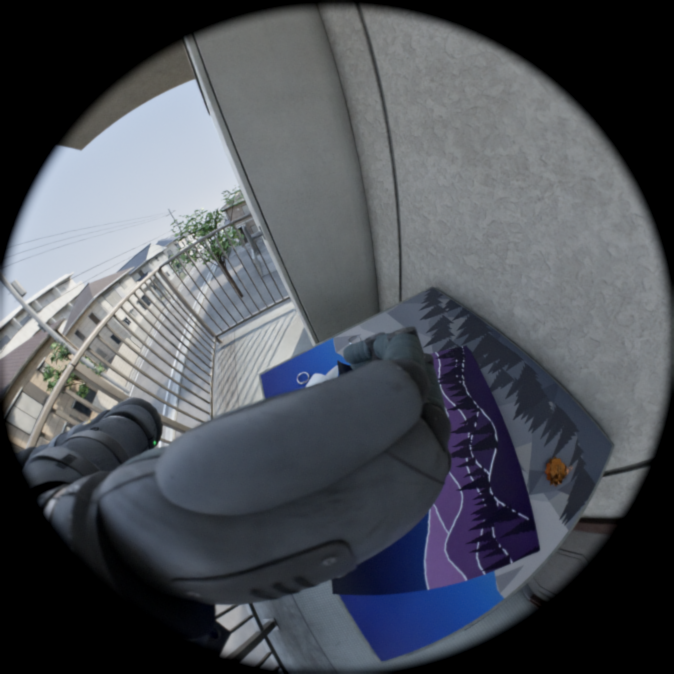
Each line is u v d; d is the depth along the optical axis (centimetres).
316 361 28.3
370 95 16.0
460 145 13.3
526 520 7.5
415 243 33.4
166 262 121.5
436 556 8.8
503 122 7.1
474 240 21.1
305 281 47.5
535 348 18.4
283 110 18.8
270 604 36.9
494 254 19.3
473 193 16.7
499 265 19.4
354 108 20.6
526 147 7.2
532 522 7.0
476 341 23.4
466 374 20.6
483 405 17.4
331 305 56.5
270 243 37.4
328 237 42.0
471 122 9.9
